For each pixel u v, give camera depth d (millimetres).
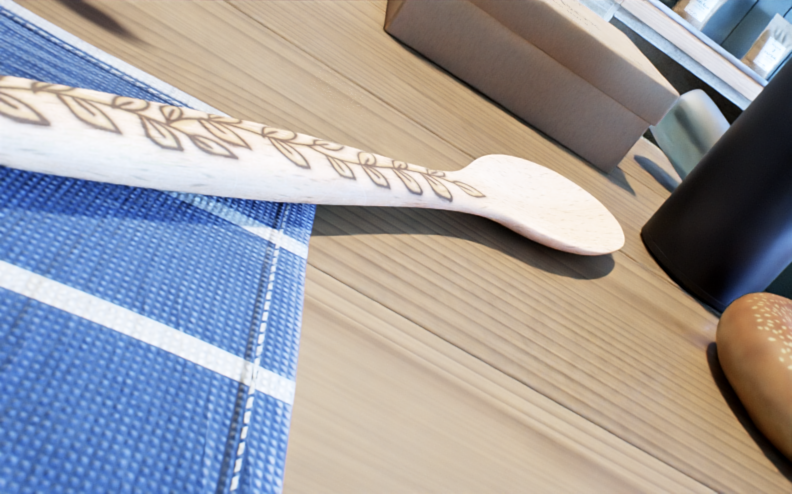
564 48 429
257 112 247
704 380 294
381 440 159
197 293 158
